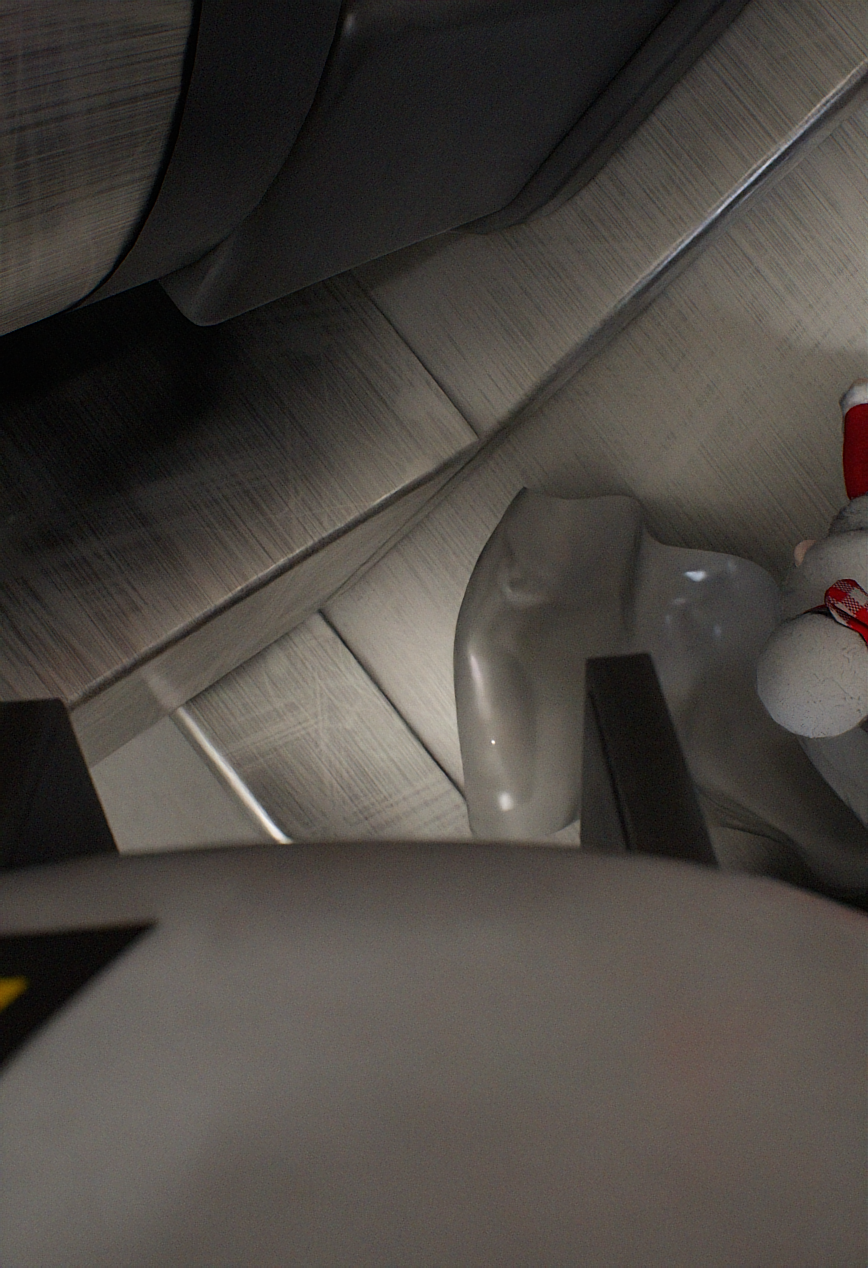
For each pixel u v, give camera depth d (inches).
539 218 12.57
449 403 14.93
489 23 7.29
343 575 17.62
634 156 11.34
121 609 11.36
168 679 13.86
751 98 10.15
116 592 11.41
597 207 11.98
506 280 13.37
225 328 13.52
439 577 18.99
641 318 13.64
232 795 19.87
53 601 11.01
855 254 11.35
